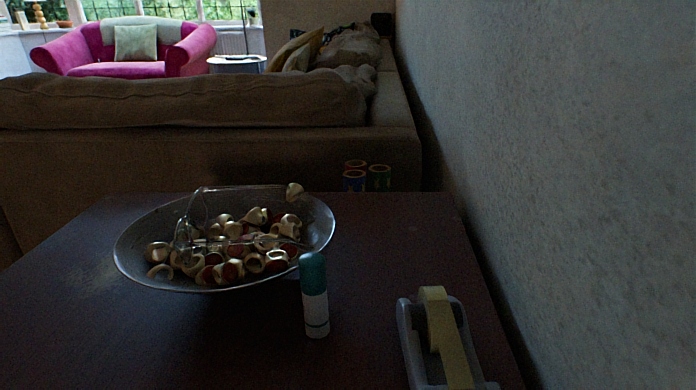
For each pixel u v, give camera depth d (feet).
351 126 3.608
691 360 0.681
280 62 6.051
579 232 1.054
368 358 1.337
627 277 0.853
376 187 2.864
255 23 14.583
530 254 1.387
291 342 1.403
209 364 1.323
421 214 2.209
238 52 14.761
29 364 1.331
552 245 1.215
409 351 1.221
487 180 1.916
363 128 3.312
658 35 0.759
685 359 0.694
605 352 0.935
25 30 13.945
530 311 1.388
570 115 1.101
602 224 0.947
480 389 1.024
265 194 2.037
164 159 3.186
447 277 1.715
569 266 1.108
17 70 13.795
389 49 8.012
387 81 5.051
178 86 3.340
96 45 13.952
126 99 3.272
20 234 3.519
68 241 2.002
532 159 1.368
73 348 1.390
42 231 3.508
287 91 3.205
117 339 1.424
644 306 0.799
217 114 3.191
